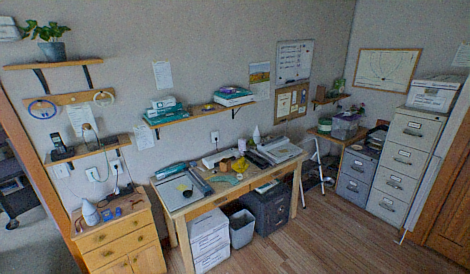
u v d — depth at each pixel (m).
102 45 1.479
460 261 2.034
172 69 1.789
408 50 2.465
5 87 1.299
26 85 1.342
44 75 1.370
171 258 2.223
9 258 2.340
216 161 2.089
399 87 2.630
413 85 2.056
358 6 2.773
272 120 2.655
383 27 2.613
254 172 1.959
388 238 2.319
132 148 1.824
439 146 1.889
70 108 1.496
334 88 3.100
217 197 1.731
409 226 2.266
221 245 2.058
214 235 1.958
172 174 2.003
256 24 2.085
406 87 2.573
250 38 2.099
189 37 1.779
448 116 1.863
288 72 2.517
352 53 2.979
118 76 1.591
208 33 1.855
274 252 2.229
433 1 2.228
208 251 1.986
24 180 3.640
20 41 1.270
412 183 2.185
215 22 1.857
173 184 1.848
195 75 1.917
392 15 2.515
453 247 2.045
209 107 1.862
